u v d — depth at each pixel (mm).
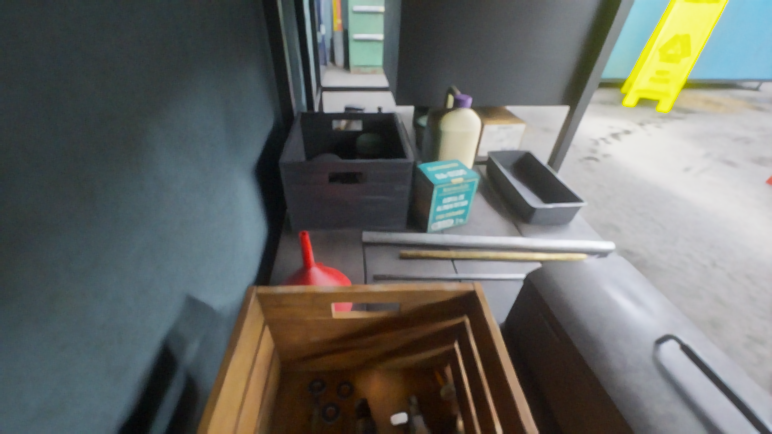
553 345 477
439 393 500
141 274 340
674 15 2030
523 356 561
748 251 1098
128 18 331
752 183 1470
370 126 981
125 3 328
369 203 774
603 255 754
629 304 464
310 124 963
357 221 807
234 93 627
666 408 352
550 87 1004
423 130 1144
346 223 809
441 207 780
